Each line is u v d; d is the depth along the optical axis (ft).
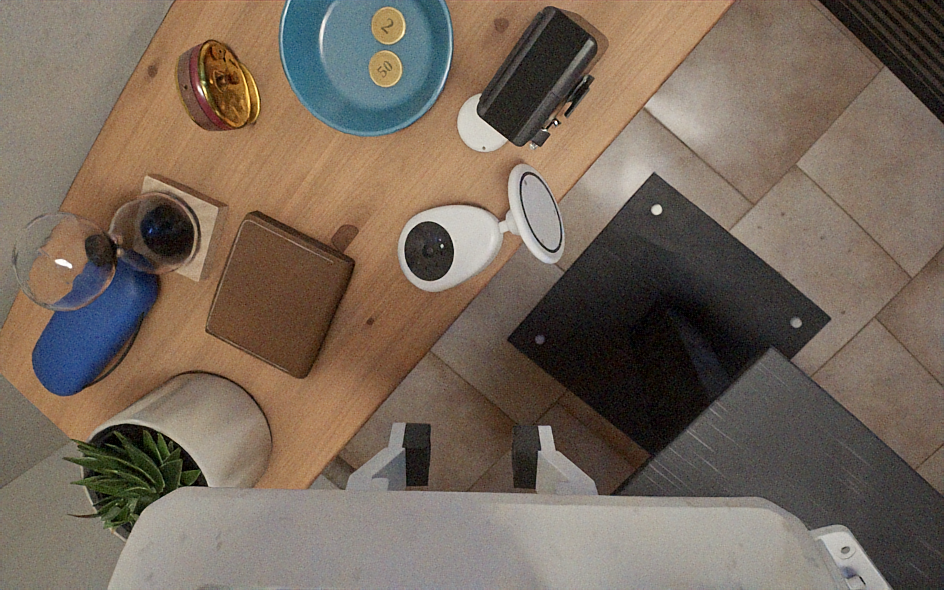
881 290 3.886
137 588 0.522
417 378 4.595
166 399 1.596
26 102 1.404
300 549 0.571
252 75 1.543
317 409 1.758
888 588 1.717
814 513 1.728
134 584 0.526
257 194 1.622
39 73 1.376
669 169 3.923
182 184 1.651
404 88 1.474
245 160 1.604
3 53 1.237
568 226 4.121
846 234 3.840
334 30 1.467
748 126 3.783
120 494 1.550
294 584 0.537
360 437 4.803
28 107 1.422
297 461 1.813
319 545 0.576
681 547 0.579
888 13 3.455
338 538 0.584
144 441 1.475
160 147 1.634
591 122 1.438
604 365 4.275
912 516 1.680
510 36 1.420
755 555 0.567
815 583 0.516
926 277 3.813
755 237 3.940
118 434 1.418
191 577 0.539
